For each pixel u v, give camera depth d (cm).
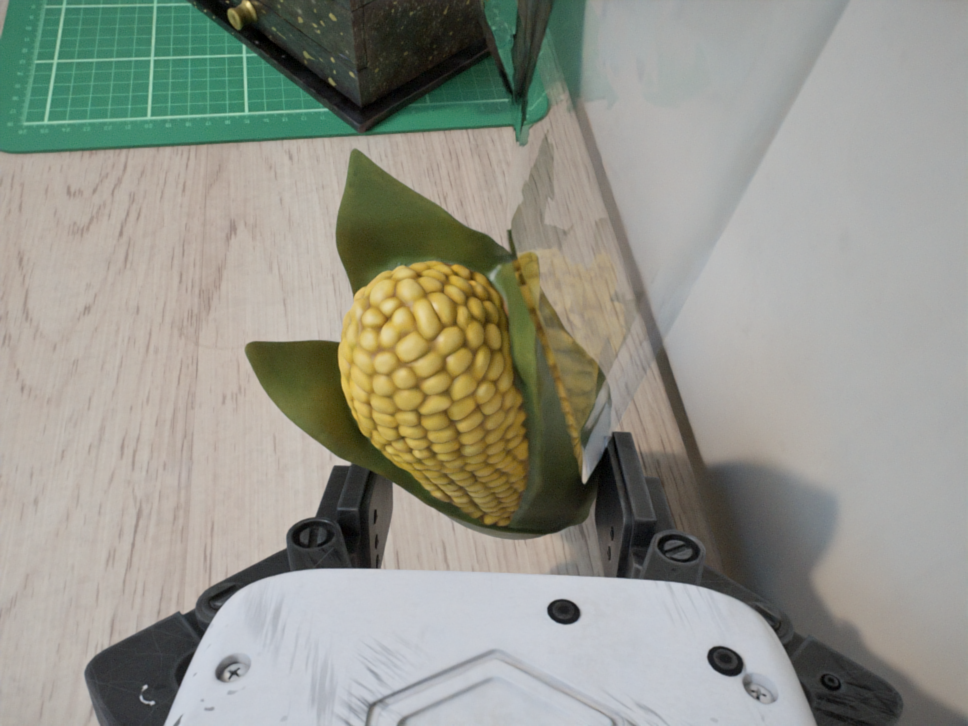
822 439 24.0
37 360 31.1
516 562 28.3
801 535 25.7
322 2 36.1
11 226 34.7
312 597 12.6
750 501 29.1
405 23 38.3
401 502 29.2
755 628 12.5
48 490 28.3
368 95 39.3
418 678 11.2
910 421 20.0
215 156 38.2
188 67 41.3
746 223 27.4
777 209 25.3
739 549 30.4
